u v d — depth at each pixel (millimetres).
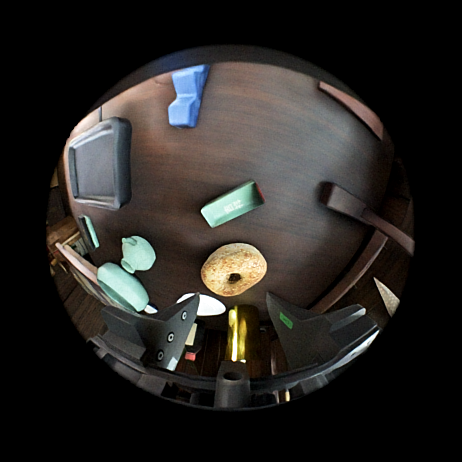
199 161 118
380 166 85
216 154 114
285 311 68
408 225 58
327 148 96
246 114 91
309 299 237
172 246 175
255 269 145
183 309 73
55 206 830
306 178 117
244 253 142
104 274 161
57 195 836
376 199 111
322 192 122
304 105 76
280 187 126
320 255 168
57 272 559
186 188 133
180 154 114
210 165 120
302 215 139
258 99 81
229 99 83
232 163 118
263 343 438
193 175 125
